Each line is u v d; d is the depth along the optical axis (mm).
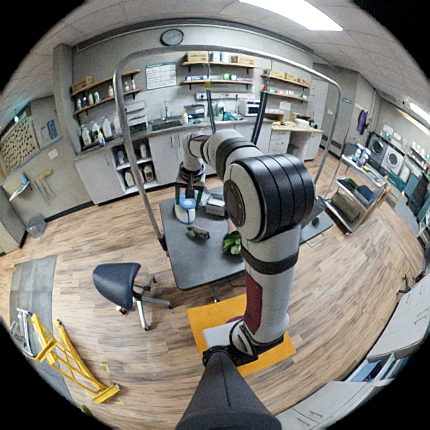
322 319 985
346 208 1669
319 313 1037
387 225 1725
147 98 1778
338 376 455
